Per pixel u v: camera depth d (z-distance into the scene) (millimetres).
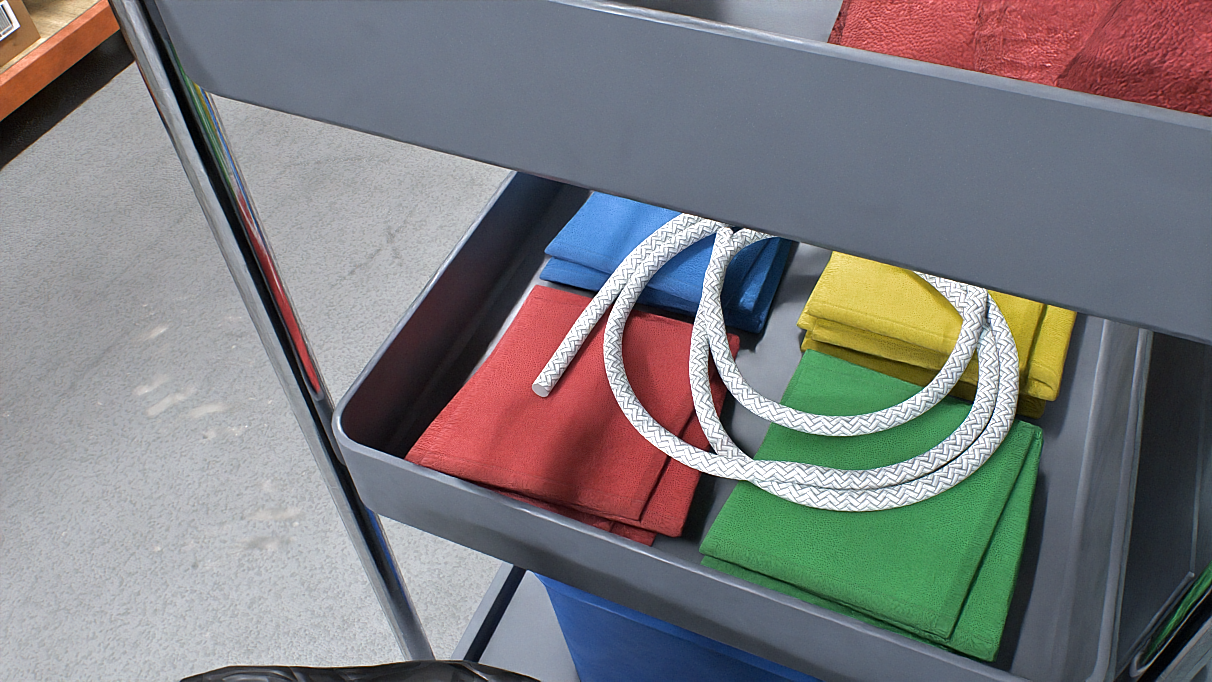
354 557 1204
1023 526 543
